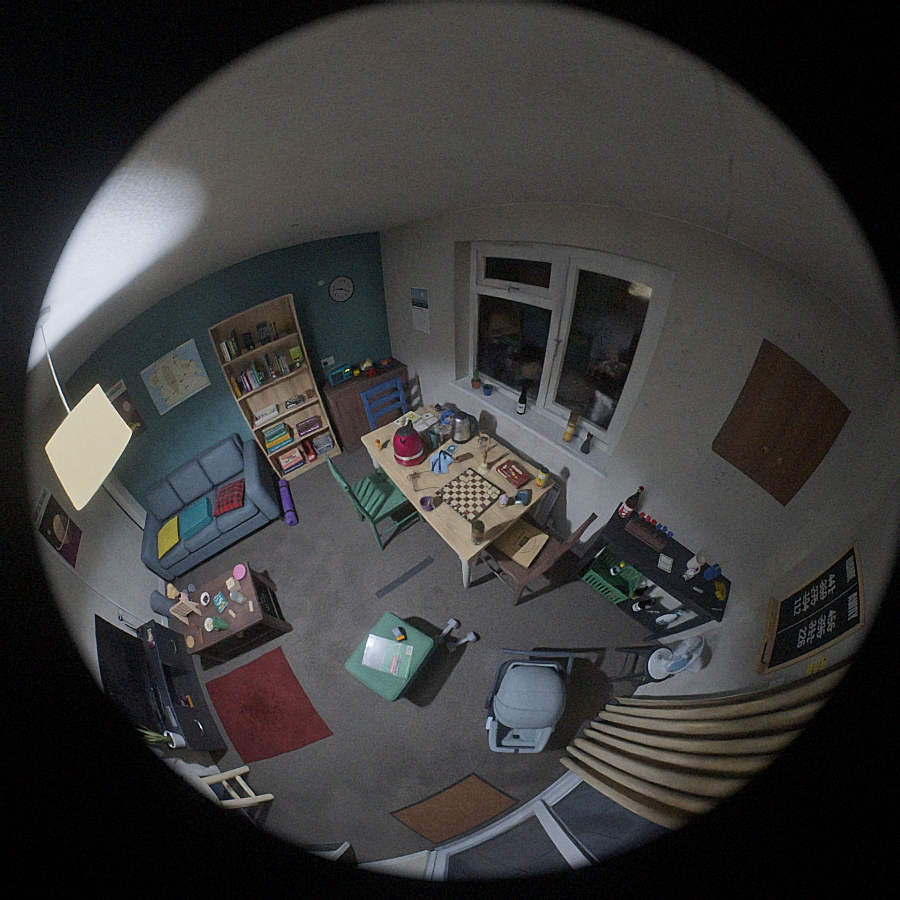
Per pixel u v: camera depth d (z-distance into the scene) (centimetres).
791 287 26.4
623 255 80.3
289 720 67.9
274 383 206.7
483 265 158.2
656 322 93.1
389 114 18.2
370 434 190.5
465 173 56.6
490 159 43.8
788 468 46.2
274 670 96.8
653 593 136.9
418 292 199.2
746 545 72.6
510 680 91.4
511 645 137.1
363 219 123.2
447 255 153.9
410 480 157.1
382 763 59.8
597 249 85.2
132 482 100.9
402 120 21.1
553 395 167.7
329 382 246.4
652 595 138.2
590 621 145.1
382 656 104.0
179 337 112.2
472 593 168.9
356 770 50.0
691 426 88.2
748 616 55.3
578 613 151.5
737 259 41.1
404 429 158.9
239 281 133.8
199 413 156.4
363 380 246.8
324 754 54.2
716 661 53.5
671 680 73.7
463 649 135.4
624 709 72.0
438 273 169.9
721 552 86.9
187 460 158.5
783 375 41.1
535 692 80.4
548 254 118.1
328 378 234.4
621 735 51.7
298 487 237.5
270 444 211.2
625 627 135.9
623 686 98.9
